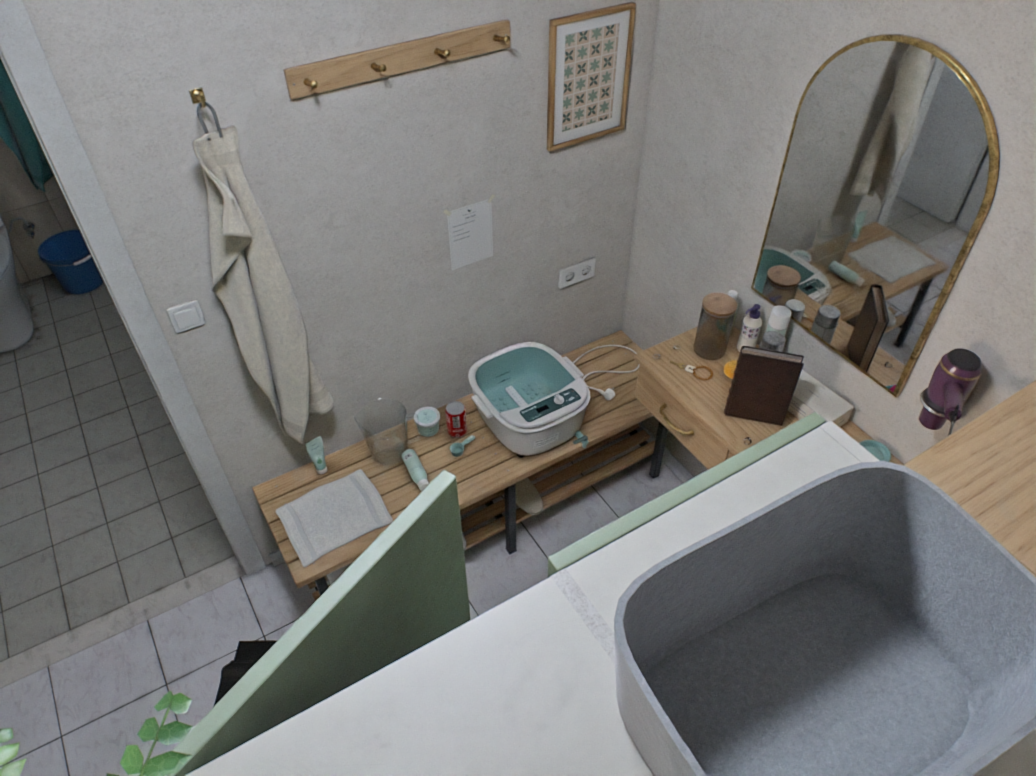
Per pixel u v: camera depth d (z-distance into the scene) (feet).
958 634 2.027
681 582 1.933
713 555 1.934
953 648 2.054
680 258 8.388
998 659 1.924
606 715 1.993
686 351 7.723
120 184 5.570
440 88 6.504
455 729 1.966
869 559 2.231
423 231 7.341
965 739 1.916
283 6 5.427
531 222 8.025
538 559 9.174
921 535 2.058
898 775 1.863
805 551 2.205
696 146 7.486
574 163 7.842
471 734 1.957
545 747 1.935
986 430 2.839
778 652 2.096
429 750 1.928
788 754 1.902
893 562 2.168
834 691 2.016
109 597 8.770
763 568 2.138
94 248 5.712
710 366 7.567
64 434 10.555
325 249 6.873
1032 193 4.880
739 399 6.913
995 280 5.329
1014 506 2.590
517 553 9.232
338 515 7.773
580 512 9.663
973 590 1.949
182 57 5.274
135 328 6.294
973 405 5.866
